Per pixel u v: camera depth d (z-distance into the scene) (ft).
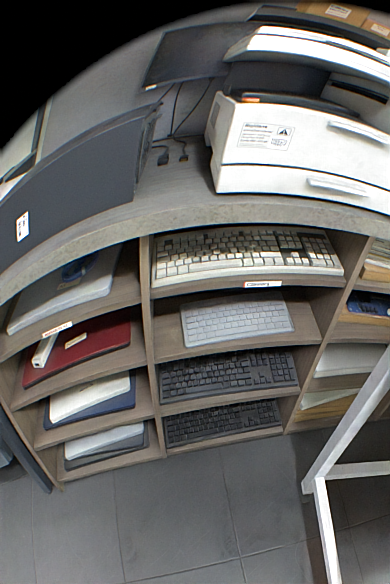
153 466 3.971
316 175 1.334
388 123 1.031
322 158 1.223
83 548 3.386
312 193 1.452
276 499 4.271
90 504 3.578
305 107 0.961
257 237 2.135
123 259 1.900
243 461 4.313
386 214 1.734
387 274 2.402
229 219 1.434
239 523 4.052
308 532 4.245
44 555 3.153
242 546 3.974
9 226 0.583
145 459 3.677
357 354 3.794
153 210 1.206
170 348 2.460
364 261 2.131
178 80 0.870
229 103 0.882
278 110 0.866
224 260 1.986
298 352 3.434
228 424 4.030
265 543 4.059
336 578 3.435
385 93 0.847
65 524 3.386
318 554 4.188
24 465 2.637
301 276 2.212
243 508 4.123
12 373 1.863
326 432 4.775
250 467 4.313
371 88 0.903
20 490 3.242
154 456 3.713
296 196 1.506
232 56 0.532
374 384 2.396
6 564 2.838
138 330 2.440
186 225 1.366
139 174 1.233
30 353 1.997
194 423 3.888
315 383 3.624
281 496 4.301
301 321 2.893
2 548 2.871
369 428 5.006
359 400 2.639
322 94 1.370
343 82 1.028
